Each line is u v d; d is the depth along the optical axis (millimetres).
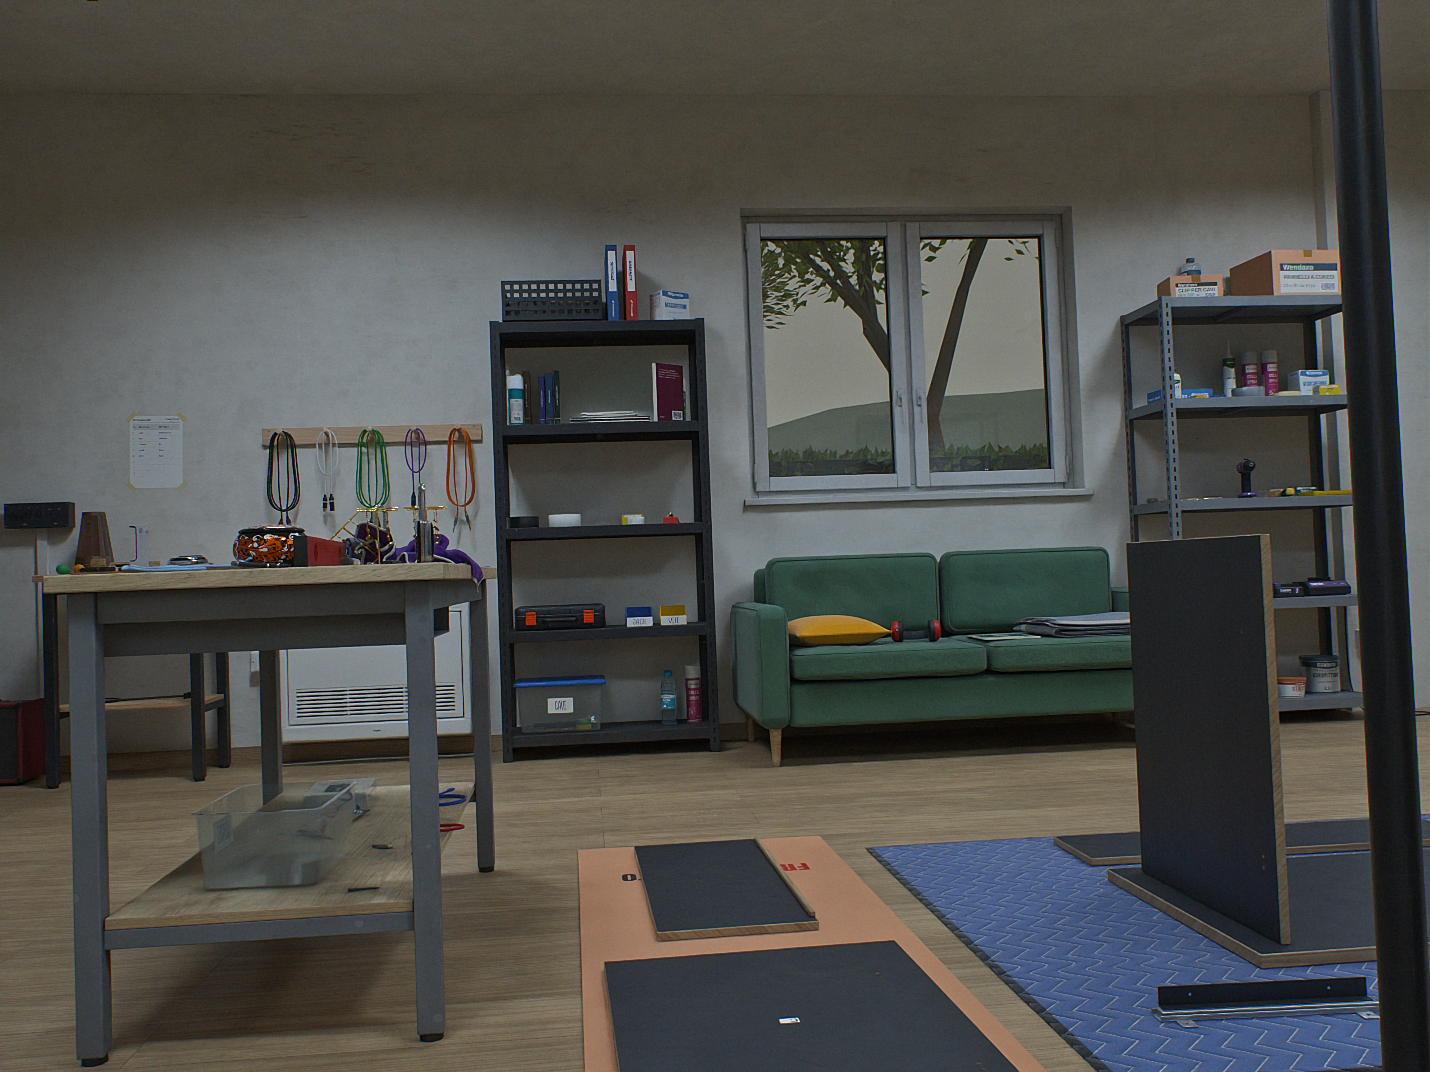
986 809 3570
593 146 5291
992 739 4977
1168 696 2531
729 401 5310
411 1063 1837
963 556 5102
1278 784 2155
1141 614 2641
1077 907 2516
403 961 2334
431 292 5202
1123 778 3991
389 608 1944
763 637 4438
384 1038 1942
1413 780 372
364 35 4647
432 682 1938
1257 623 2187
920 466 5478
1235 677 2267
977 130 5461
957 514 5391
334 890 2011
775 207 5359
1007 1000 2009
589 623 4927
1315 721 5158
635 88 5248
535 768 4654
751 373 5422
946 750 4729
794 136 5379
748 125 5360
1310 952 2109
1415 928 370
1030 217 5591
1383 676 374
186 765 5027
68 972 2342
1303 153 5608
